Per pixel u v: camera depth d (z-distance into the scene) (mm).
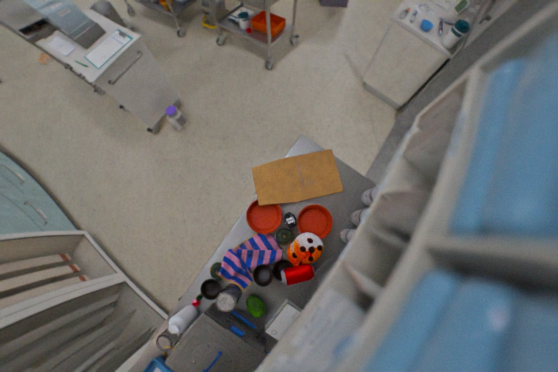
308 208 856
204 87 1999
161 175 1790
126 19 2119
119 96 1242
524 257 89
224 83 2014
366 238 362
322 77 2065
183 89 1991
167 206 1733
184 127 1897
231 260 791
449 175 198
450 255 161
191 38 2160
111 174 1775
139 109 1486
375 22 2330
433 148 318
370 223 368
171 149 1846
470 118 217
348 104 2003
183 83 2008
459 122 228
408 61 1434
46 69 2050
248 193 1782
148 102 1527
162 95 1618
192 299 774
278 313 735
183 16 2262
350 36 2231
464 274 175
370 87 1988
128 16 2279
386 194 369
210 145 1864
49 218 1384
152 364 693
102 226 1664
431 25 1132
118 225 1676
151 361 663
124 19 2138
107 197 1726
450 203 191
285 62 2094
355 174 909
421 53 1293
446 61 1276
